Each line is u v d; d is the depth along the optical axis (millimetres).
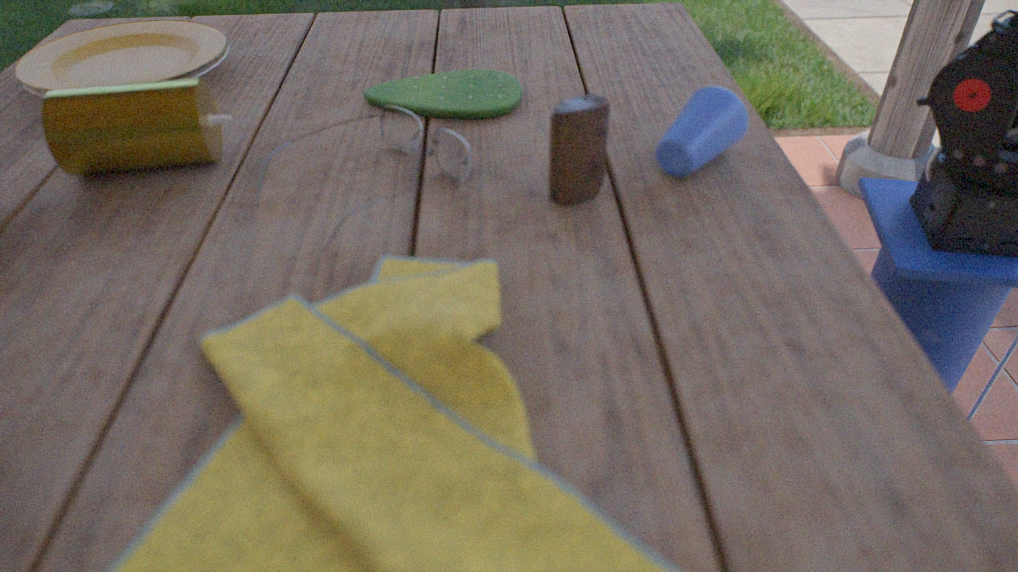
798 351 456
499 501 363
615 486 380
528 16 948
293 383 432
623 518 365
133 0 3384
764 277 514
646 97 750
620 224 569
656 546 352
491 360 418
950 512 365
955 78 657
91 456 404
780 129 2287
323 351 451
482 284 491
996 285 691
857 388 431
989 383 889
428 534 351
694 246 545
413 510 363
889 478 381
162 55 830
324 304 493
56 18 3178
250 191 616
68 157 600
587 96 556
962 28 1670
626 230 573
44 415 424
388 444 396
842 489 376
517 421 407
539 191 609
